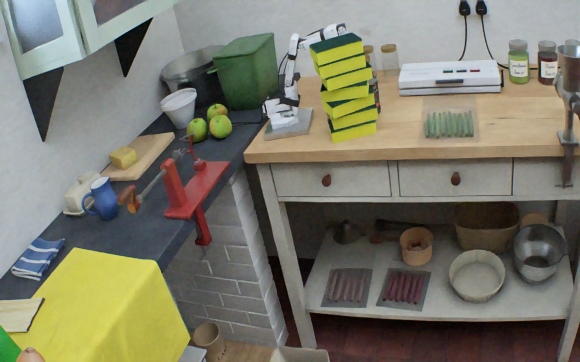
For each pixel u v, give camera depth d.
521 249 1.598
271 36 1.664
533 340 1.547
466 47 1.597
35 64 1.137
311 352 1.511
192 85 1.765
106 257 1.081
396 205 2.033
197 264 1.782
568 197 1.127
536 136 1.102
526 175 1.155
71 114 1.423
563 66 0.928
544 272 1.405
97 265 1.059
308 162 1.404
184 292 1.913
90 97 1.510
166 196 1.277
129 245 1.106
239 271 1.710
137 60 1.755
